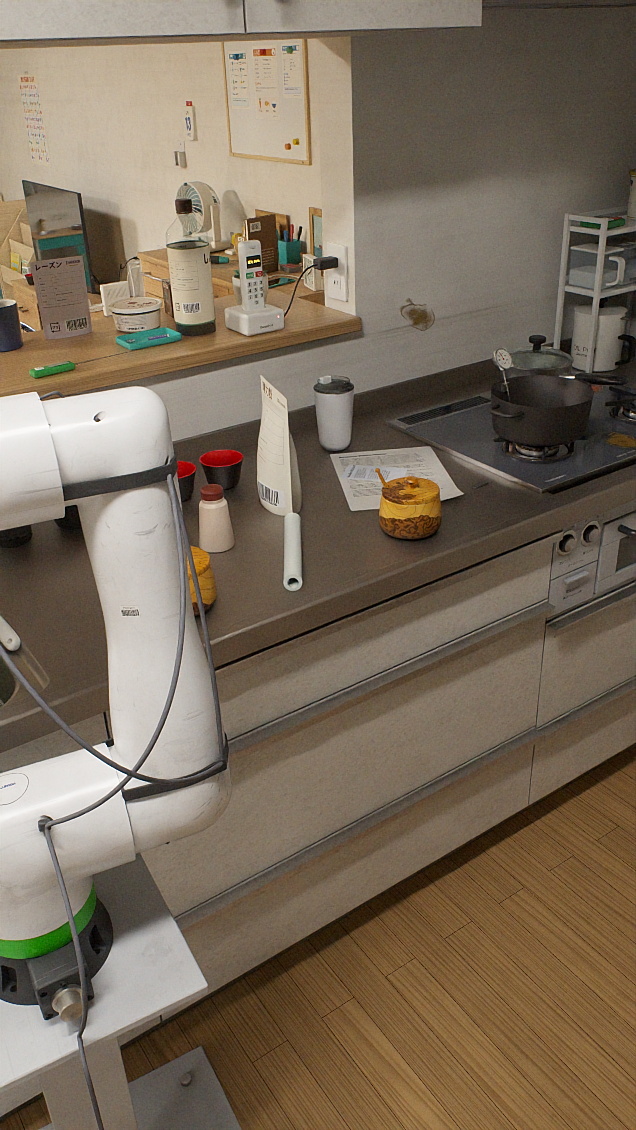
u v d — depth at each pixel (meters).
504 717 1.870
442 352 2.239
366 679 1.591
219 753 1.027
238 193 4.034
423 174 2.011
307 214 3.648
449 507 1.701
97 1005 1.034
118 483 0.883
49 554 1.597
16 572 1.545
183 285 1.883
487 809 1.966
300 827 1.639
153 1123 1.564
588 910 1.930
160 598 0.945
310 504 1.735
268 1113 1.584
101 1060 1.160
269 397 1.670
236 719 1.450
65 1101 1.158
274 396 1.642
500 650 1.775
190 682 0.987
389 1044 1.686
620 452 1.870
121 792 0.994
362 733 1.637
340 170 1.944
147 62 4.367
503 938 1.877
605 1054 1.654
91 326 2.006
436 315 2.184
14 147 6.270
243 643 1.364
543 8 1.988
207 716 1.010
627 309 2.505
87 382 1.734
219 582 1.490
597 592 1.880
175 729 0.986
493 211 2.161
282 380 2.009
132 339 1.915
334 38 1.835
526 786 2.020
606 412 2.074
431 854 1.911
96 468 0.872
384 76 1.868
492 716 1.844
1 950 1.014
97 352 1.865
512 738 1.917
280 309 1.942
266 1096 1.610
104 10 1.191
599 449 1.888
